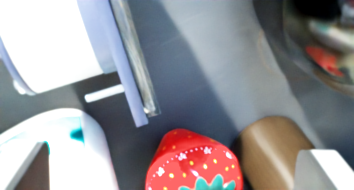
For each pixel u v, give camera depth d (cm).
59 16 19.6
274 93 34.6
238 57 32.0
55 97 29.9
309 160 9.6
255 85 33.7
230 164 29.6
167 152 29.9
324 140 38.9
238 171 30.1
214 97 33.3
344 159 41.0
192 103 33.1
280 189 31.1
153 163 30.5
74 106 30.7
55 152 26.8
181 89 32.2
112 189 26.2
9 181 8.2
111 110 31.6
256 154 33.5
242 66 32.5
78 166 25.9
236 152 35.5
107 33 19.7
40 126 28.8
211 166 28.8
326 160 9.6
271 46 32.2
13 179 8.3
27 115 30.1
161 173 29.2
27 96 29.3
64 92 29.9
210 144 30.0
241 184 30.3
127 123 32.6
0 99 29.0
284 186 31.0
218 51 31.3
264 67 33.0
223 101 33.8
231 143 36.3
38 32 19.7
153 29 29.1
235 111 34.6
